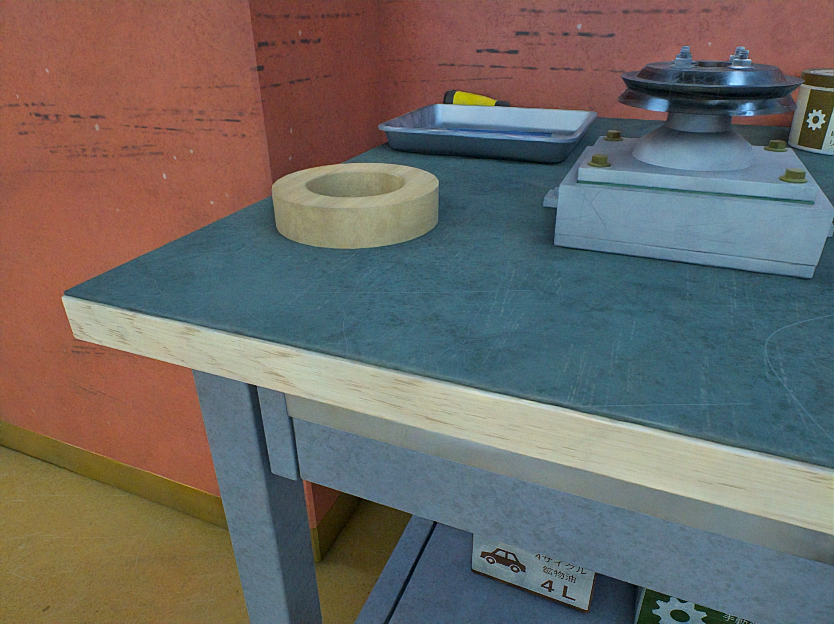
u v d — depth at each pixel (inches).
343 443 15.42
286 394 13.43
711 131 15.14
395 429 12.55
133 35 29.49
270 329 12.31
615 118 34.34
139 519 48.26
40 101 34.08
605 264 15.15
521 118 30.80
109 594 42.09
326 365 11.63
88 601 41.62
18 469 53.70
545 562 31.58
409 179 18.36
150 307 13.29
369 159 25.89
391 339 11.88
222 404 16.71
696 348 11.42
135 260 15.79
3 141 36.89
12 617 40.59
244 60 27.65
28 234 40.12
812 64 30.23
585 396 10.07
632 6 32.18
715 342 11.61
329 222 16.07
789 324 12.22
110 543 46.12
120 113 32.10
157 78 30.08
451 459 12.30
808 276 14.12
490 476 13.89
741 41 30.97
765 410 9.66
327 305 13.27
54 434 51.35
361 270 15.00
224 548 45.56
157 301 13.56
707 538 12.26
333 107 34.75
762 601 12.42
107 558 44.86
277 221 17.56
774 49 30.57
